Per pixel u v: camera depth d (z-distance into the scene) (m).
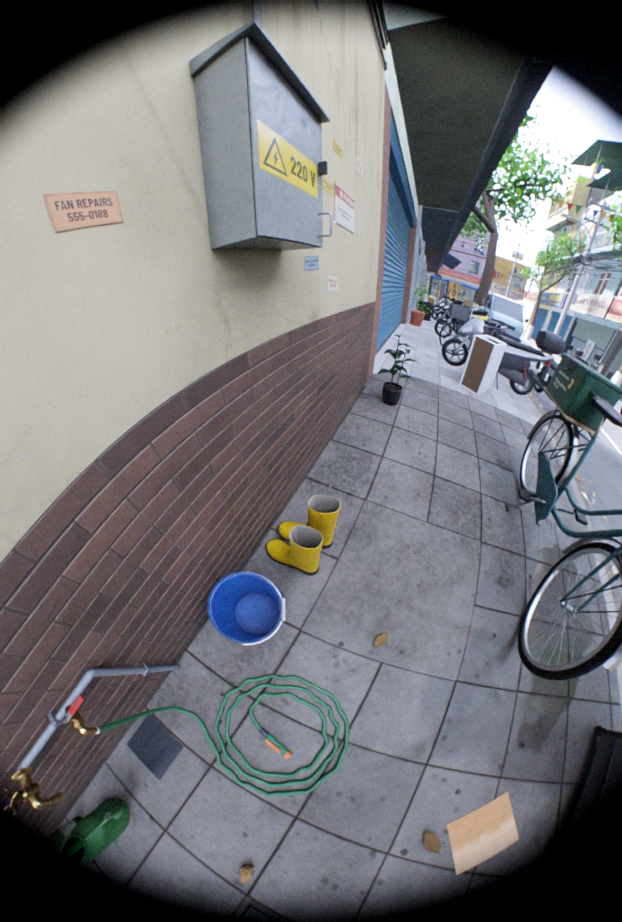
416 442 1.644
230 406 0.624
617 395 0.453
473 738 0.335
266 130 0.132
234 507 0.815
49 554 0.223
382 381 2.353
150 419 0.399
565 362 0.728
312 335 0.899
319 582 0.980
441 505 1.241
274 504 1.153
